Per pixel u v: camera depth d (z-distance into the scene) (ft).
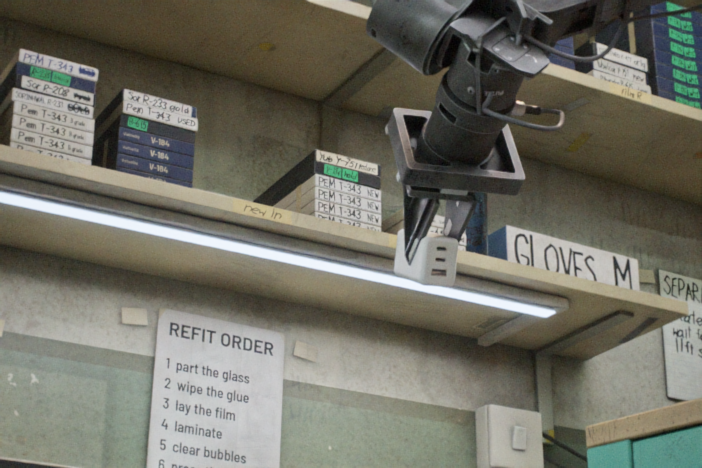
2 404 5.401
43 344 5.562
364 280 5.935
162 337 5.803
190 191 5.266
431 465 6.241
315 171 5.649
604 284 6.108
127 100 5.349
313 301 6.155
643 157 7.119
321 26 6.024
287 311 6.153
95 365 5.638
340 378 6.167
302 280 5.936
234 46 6.172
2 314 5.523
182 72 6.311
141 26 6.027
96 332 5.688
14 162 4.962
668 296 7.264
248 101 6.430
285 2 5.858
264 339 6.031
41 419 5.455
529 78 3.835
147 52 6.219
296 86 6.485
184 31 6.063
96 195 5.175
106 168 5.329
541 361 6.704
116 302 5.775
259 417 5.894
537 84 6.462
